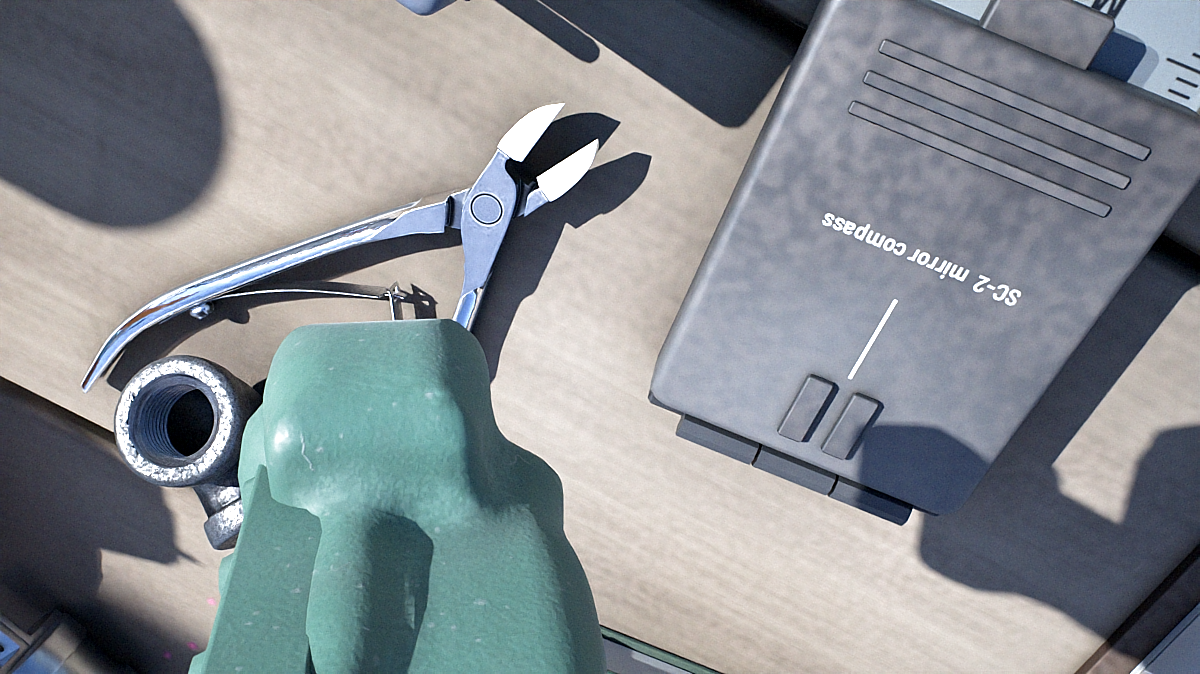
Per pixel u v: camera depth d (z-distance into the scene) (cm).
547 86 17.7
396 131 18.6
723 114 17.4
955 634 22.1
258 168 19.5
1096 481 19.6
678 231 18.6
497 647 5.4
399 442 6.3
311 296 20.7
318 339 6.8
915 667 22.8
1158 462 19.2
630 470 21.5
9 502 25.4
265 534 6.0
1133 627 20.8
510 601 5.7
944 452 18.0
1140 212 15.3
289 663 5.0
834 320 17.1
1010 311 16.5
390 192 19.2
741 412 18.3
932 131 15.3
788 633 23.0
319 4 17.7
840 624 22.5
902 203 15.9
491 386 21.0
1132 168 15.0
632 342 19.9
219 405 19.4
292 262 19.5
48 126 19.8
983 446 17.8
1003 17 14.7
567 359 20.4
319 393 6.3
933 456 18.1
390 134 18.6
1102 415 18.9
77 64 19.1
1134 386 18.5
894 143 15.5
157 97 19.1
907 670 22.9
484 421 6.7
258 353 21.7
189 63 18.6
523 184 18.1
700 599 22.9
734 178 17.9
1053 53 14.8
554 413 21.1
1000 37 14.6
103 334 22.2
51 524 25.6
